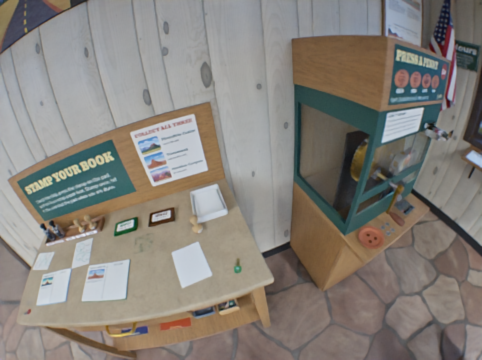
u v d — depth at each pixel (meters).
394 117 0.476
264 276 0.490
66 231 0.612
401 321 0.847
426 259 1.178
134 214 0.719
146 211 0.733
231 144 0.851
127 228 0.637
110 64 0.484
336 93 0.562
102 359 0.662
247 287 0.465
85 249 0.547
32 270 0.403
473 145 0.998
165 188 0.792
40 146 0.468
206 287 0.467
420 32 0.877
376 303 1.015
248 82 0.731
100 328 0.389
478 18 0.530
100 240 0.594
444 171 1.360
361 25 0.744
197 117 0.695
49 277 0.403
